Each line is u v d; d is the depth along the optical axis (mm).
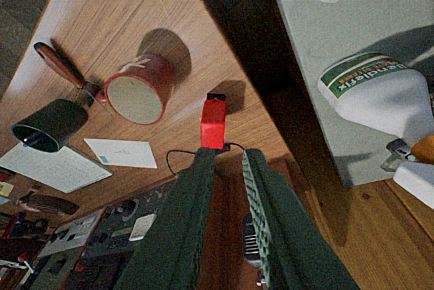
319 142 634
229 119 358
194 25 244
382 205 427
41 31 265
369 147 375
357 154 392
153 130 394
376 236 401
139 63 234
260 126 366
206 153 100
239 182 468
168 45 265
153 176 532
